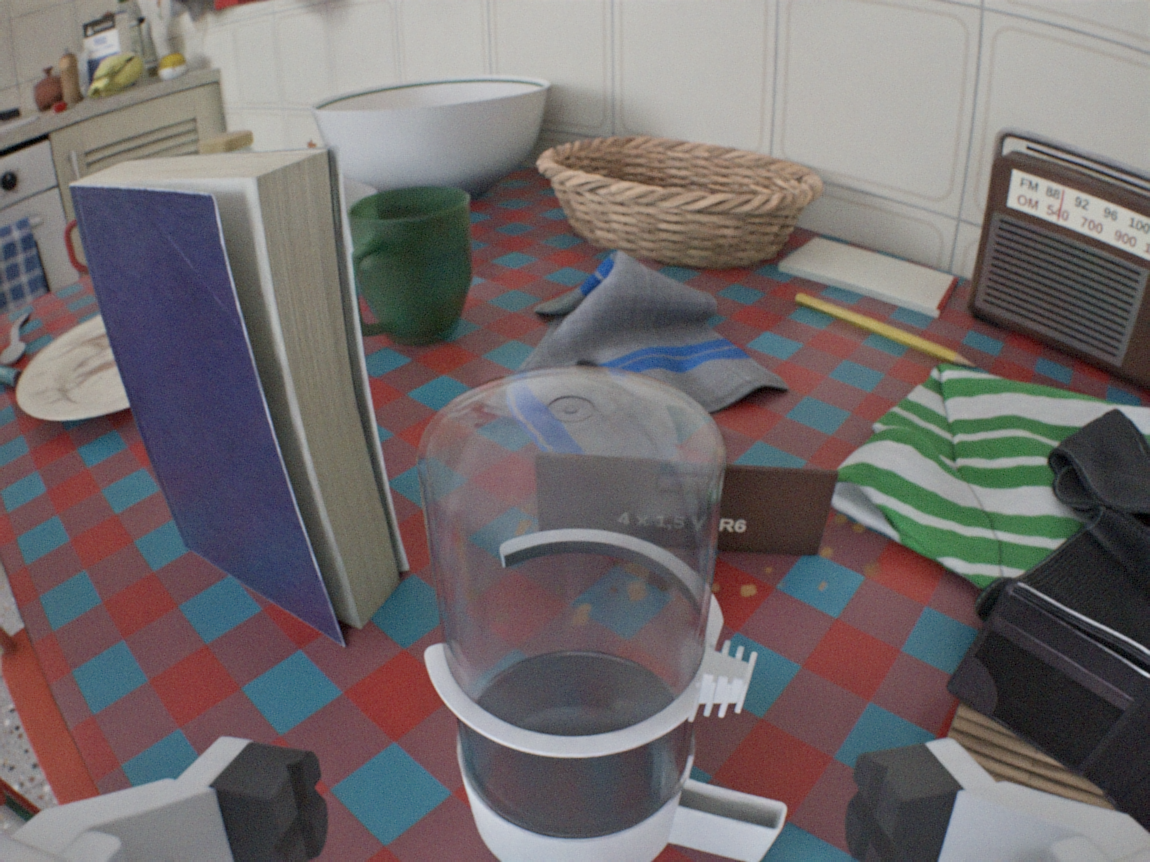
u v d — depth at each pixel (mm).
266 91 1269
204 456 250
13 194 1123
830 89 601
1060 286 435
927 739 220
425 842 199
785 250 623
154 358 235
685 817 185
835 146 627
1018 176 428
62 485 352
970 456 345
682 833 191
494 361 456
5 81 1371
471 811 209
